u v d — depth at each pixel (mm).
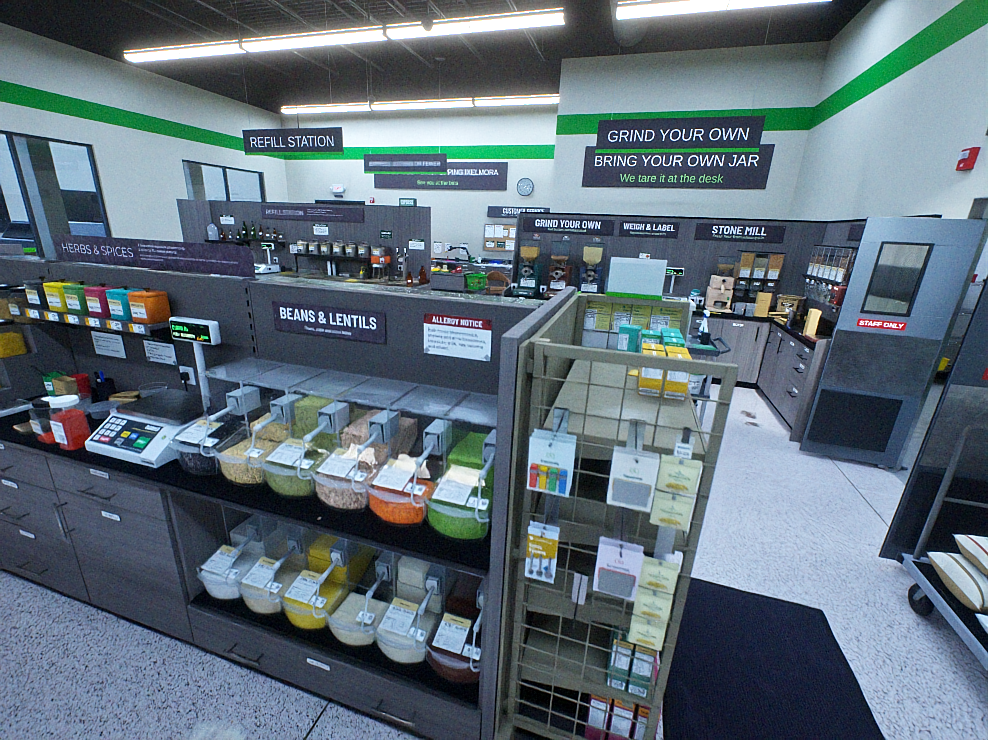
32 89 7089
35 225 7389
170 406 1773
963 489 2341
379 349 1722
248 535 1824
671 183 7173
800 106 6419
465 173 10772
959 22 3466
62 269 2148
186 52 7163
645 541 1140
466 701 1424
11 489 1919
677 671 1898
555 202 7822
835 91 5702
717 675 1887
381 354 1726
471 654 1424
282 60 11388
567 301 1747
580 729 1523
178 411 1731
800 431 4065
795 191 6679
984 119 3067
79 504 1785
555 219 6148
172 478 1554
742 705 1771
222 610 1716
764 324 5178
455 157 10756
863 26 5154
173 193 9439
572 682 1356
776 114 6527
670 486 1023
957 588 1991
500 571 1218
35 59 7078
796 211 6516
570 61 7135
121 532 1750
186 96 9428
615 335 1925
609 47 6920
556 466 971
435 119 10645
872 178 4468
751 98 6564
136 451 1606
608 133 5379
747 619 2170
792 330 4513
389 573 1635
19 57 6899
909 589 2308
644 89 6938
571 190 7685
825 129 5857
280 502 1448
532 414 1100
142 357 2154
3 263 2271
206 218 7850
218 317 1929
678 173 7104
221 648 1771
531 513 1180
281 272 7558
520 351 1019
